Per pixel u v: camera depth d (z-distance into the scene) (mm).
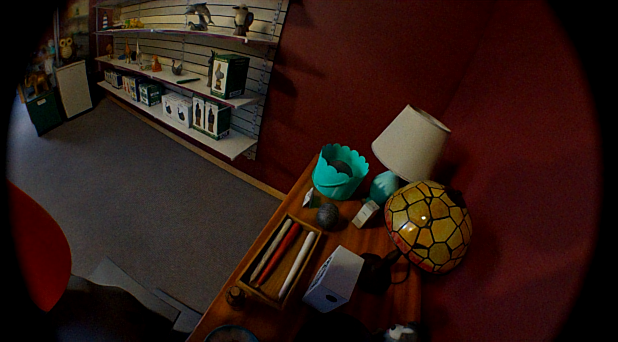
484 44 530
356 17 762
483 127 484
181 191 1351
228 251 1136
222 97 958
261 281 373
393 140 495
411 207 293
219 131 1213
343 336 325
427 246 257
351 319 329
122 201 1066
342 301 298
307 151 1299
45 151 907
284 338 303
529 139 270
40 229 90
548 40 174
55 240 113
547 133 211
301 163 1369
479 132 503
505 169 341
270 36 946
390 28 735
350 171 659
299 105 1143
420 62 770
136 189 1193
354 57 884
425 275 504
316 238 512
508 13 334
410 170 472
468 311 273
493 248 297
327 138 1196
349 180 597
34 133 919
